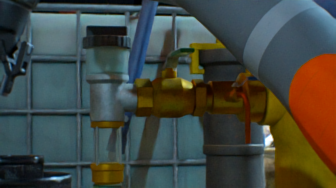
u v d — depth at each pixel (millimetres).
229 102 1635
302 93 978
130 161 2661
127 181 2657
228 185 2286
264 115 1650
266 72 1058
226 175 2289
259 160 2333
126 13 2676
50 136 2630
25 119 2615
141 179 2690
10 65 1389
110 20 2705
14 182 996
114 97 1583
